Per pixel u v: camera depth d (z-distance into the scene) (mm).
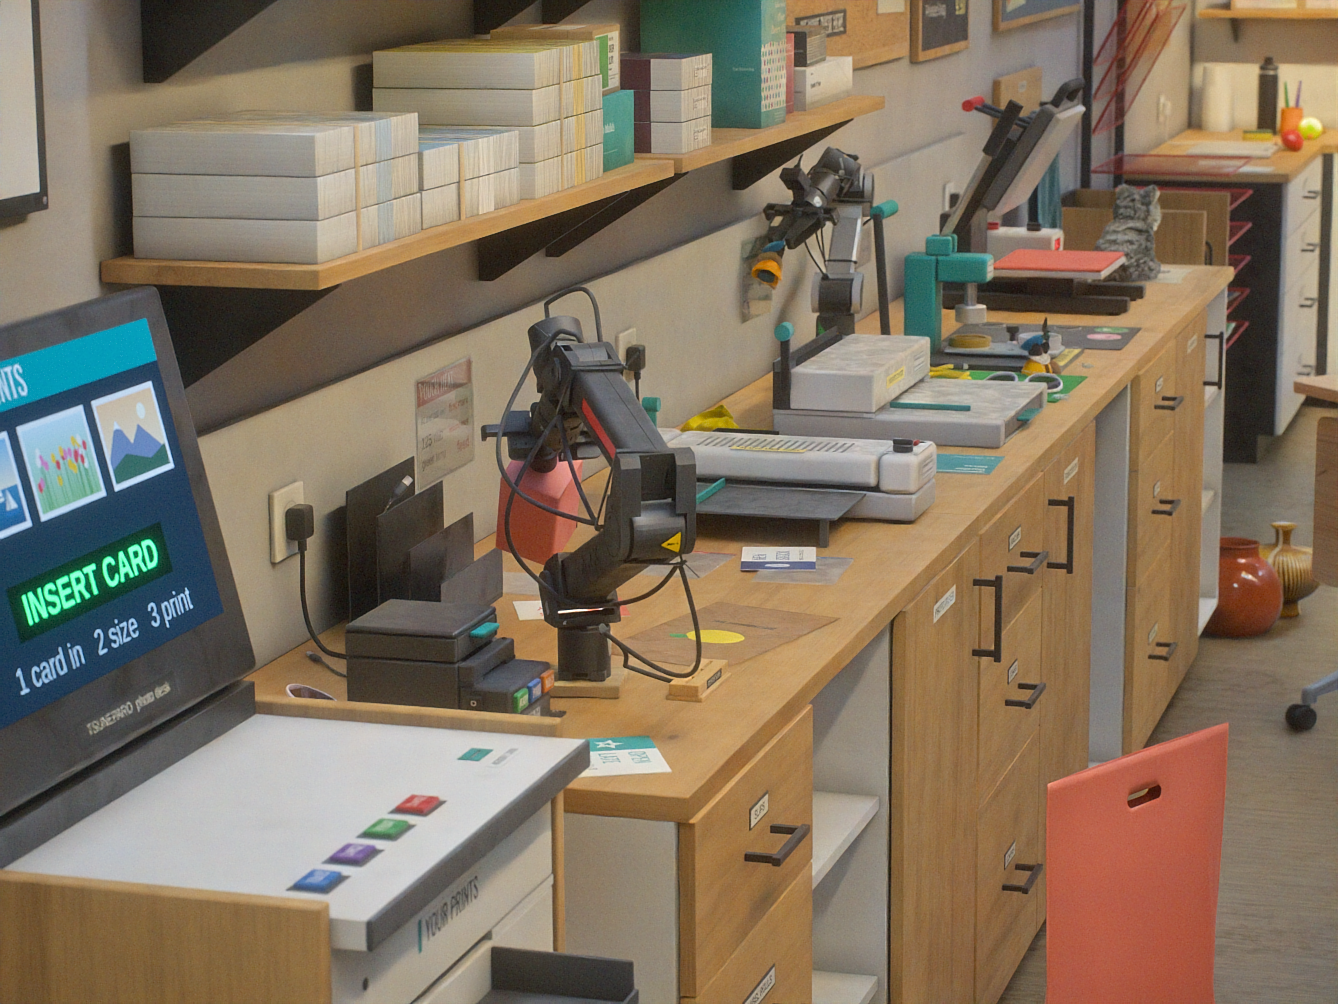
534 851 3027
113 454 2936
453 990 2831
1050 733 5167
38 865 2673
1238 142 10447
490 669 3370
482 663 3344
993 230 6879
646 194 4537
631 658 3702
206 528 3083
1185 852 4565
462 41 4071
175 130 3255
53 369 2862
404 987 2714
